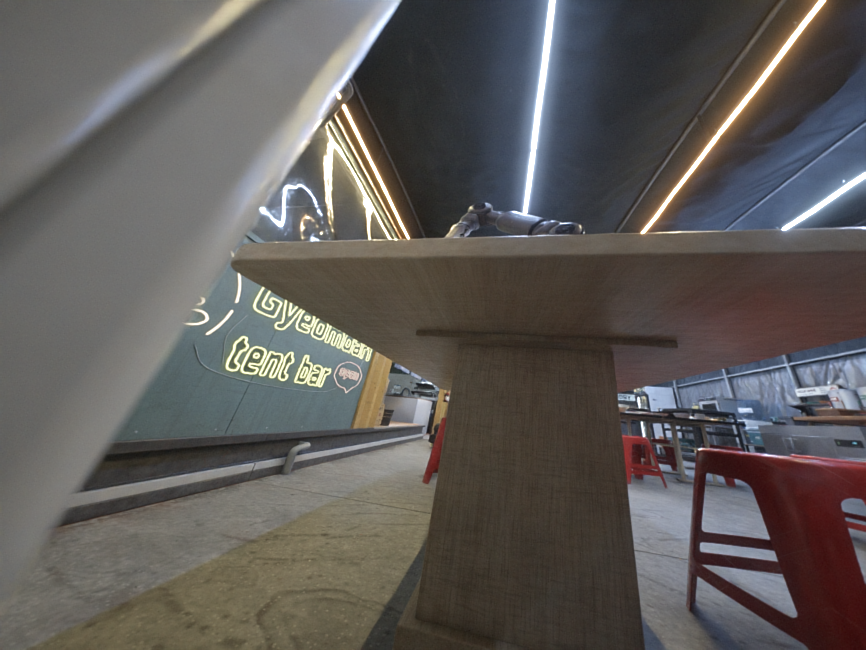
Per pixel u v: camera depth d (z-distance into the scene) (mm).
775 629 611
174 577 576
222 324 1120
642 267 314
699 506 747
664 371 792
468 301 455
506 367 626
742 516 1566
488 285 393
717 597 714
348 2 118
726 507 1749
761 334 464
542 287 383
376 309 536
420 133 2002
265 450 1396
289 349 1482
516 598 445
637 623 412
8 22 50
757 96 1590
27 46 51
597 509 482
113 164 57
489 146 2061
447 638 422
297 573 632
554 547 467
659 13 1257
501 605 444
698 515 740
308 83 96
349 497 1190
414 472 1816
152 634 440
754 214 2554
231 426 1194
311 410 1696
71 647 405
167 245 61
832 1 1210
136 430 880
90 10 58
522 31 1412
